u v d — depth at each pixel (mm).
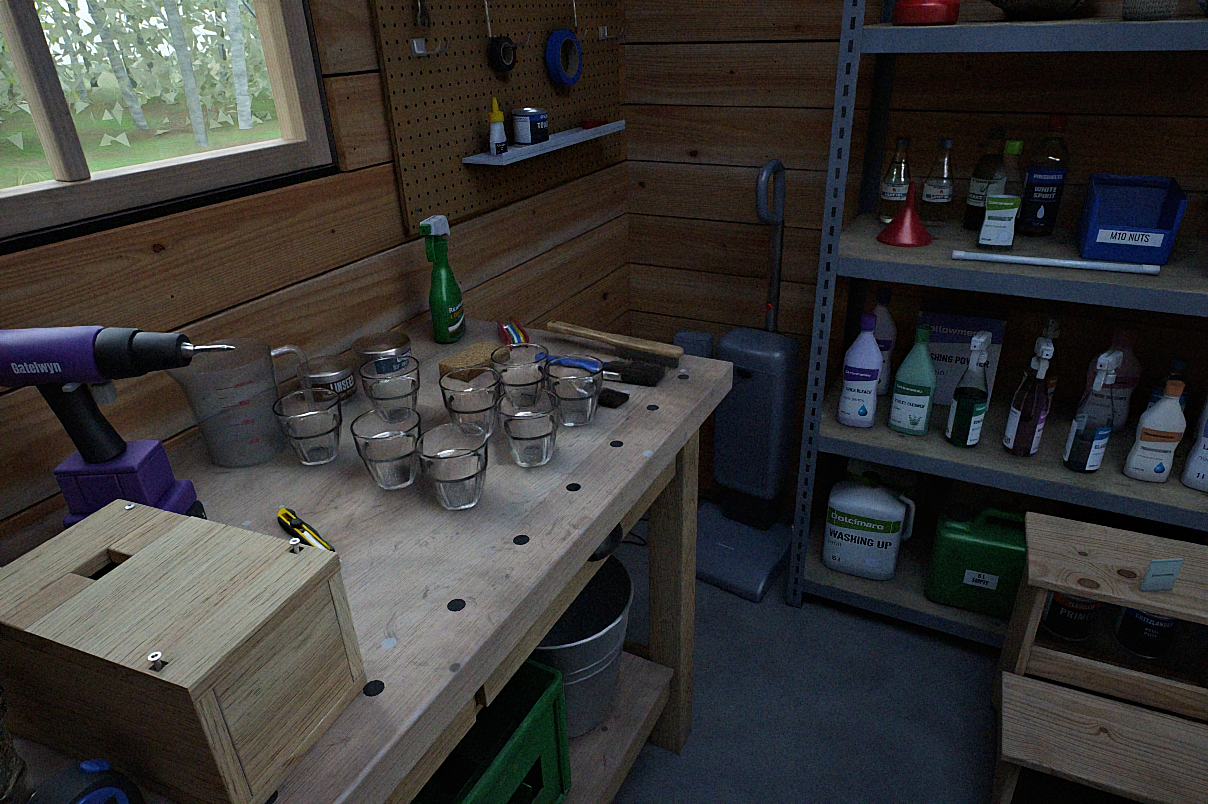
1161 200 1615
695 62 1974
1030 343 1888
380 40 1261
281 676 586
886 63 1773
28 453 926
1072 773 1306
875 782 1568
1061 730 1382
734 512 2227
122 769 604
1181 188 1623
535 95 1673
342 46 1226
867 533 1914
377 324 1410
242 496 975
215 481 1009
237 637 544
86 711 580
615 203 2156
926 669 1829
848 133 1484
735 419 2044
